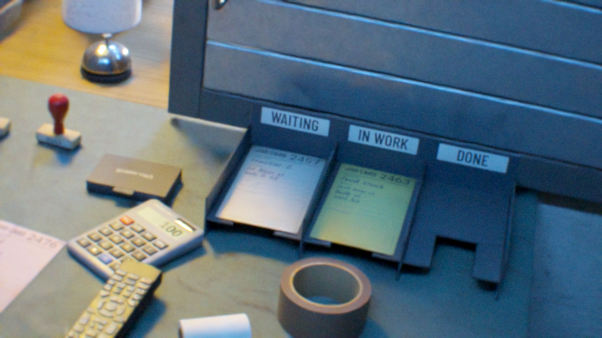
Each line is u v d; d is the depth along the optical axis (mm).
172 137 1512
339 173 1420
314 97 1491
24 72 1633
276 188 1369
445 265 1317
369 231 1307
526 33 1384
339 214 1333
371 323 1197
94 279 1201
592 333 1623
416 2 1395
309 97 1493
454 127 1469
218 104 1524
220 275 1241
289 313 1150
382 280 1273
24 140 1451
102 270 1199
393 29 1420
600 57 1378
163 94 1625
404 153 1425
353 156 1442
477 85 1433
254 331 1159
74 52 1717
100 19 1782
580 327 1622
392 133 1414
